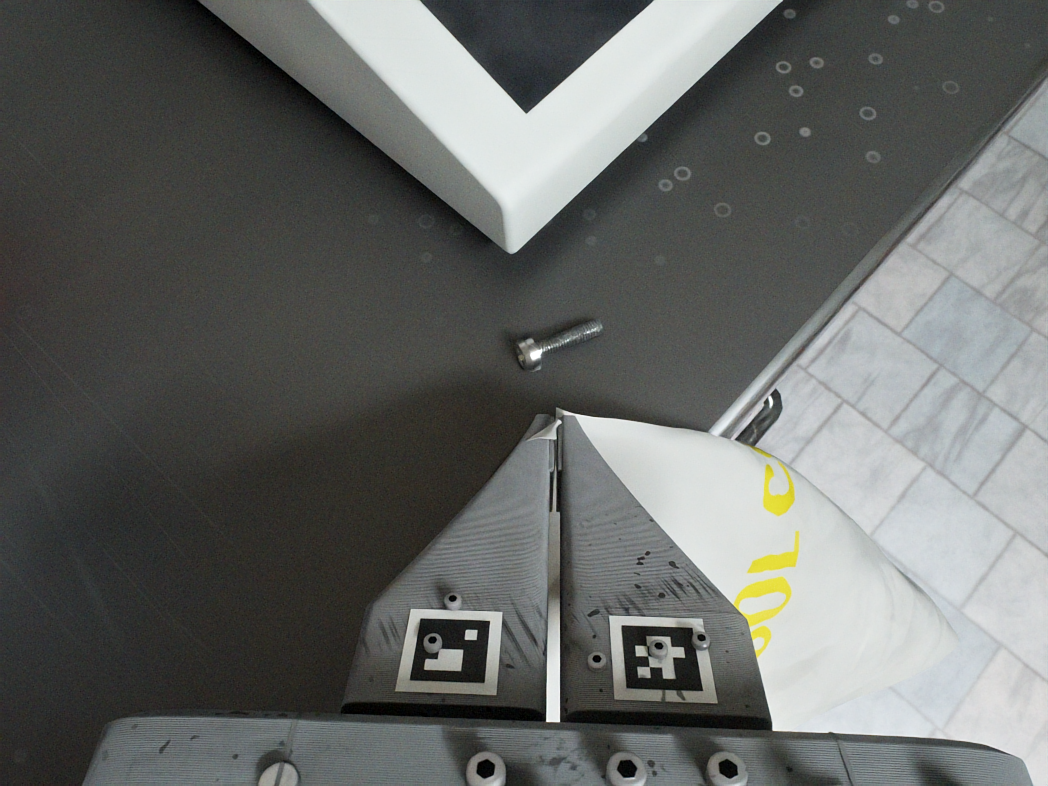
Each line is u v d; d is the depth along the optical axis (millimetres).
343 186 285
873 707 1039
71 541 242
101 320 269
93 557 240
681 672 139
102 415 257
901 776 116
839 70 295
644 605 151
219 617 233
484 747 119
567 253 272
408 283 270
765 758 118
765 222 273
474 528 171
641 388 253
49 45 313
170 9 318
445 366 258
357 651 144
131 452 252
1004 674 1047
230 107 299
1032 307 1232
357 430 252
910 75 293
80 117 300
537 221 250
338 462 248
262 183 286
